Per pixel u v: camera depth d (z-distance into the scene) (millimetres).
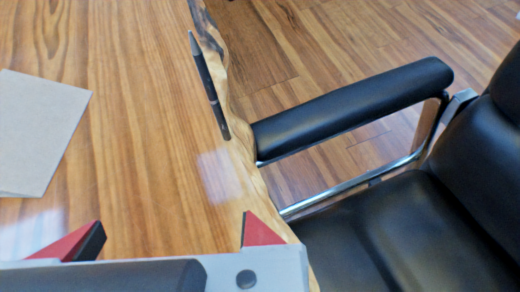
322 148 1226
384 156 1177
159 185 334
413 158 737
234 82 1473
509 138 420
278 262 100
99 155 364
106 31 497
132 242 303
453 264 489
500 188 435
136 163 352
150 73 431
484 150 444
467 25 1507
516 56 388
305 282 93
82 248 143
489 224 467
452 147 490
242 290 92
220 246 291
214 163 341
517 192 416
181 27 480
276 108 1360
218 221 305
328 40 1558
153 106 397
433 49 1446
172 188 330
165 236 302
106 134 381
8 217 333
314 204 706
